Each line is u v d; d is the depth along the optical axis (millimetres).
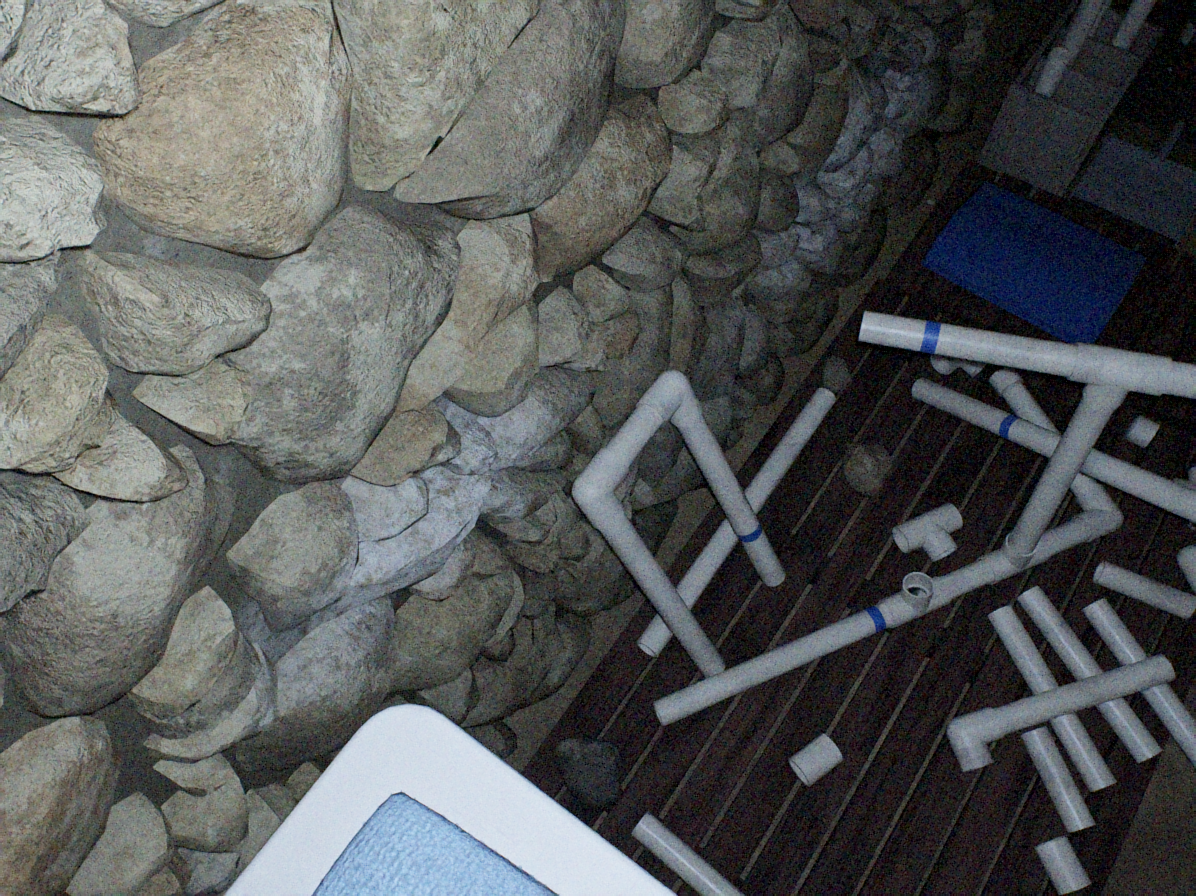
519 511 1148
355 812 656
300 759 1050
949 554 1596
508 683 1400
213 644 801
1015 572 1542
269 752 1002
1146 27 1946
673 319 1327
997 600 1556
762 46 1118
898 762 1442
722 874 1377
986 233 1846
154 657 738
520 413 1060
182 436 725
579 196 968
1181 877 1437
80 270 567
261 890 635
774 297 1593
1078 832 1388
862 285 1975
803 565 1595
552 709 1585
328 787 664
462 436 1011
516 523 1204
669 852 1356
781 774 1439
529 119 784
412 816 637
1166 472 1654
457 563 1090
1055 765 1394
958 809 1492
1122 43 1951
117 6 495
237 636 830
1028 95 1866
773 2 1074
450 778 665
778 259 1498
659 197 1157
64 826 744
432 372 880
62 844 752
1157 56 2267
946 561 1590
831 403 1706
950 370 1733
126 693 751
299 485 870
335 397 764
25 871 716
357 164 717
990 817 1402
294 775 1097
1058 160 1936
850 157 1536
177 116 537
